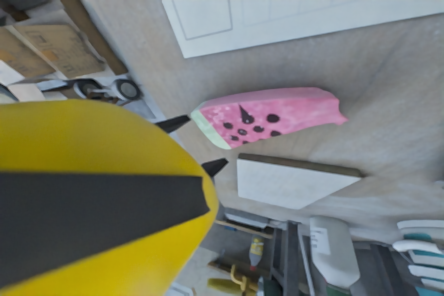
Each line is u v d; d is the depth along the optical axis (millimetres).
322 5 59
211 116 106
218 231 1229
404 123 93
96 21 777
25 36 614
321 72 81
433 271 172
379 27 61
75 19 714
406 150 111
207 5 68
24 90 1036
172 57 97
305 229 527
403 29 60
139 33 89
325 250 275
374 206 210
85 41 782
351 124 104
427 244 180
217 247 1138
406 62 68
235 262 1051
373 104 88
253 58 84
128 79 1077
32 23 775
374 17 58
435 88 73
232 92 108
